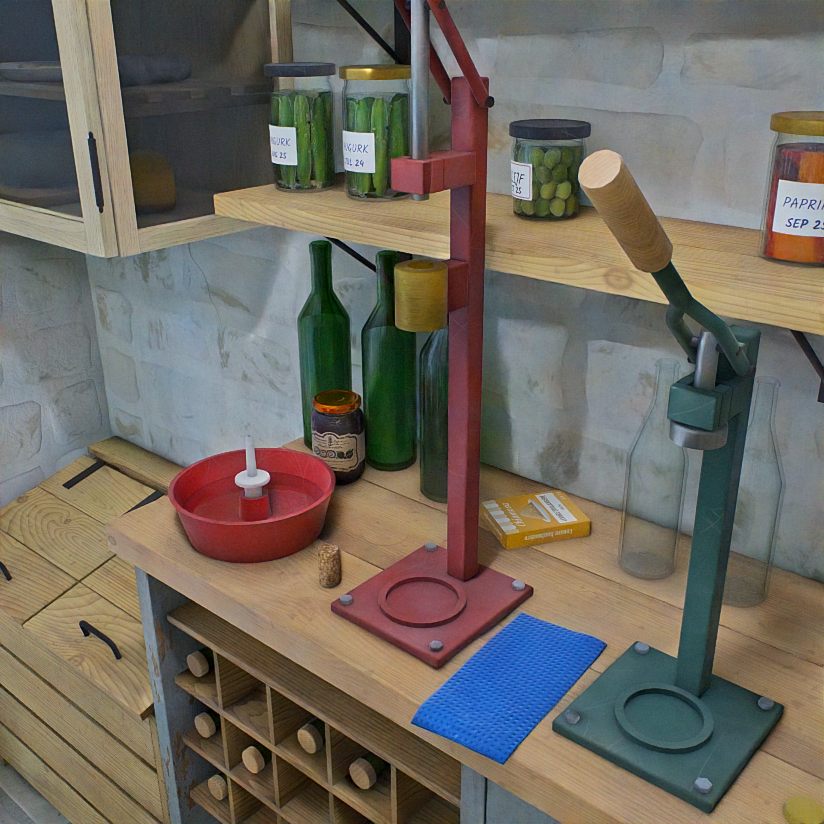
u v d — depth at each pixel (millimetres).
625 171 518
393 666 931
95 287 1916
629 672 901
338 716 1081
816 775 796
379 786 1121
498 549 1130
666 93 1018
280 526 1080
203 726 1307
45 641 1529
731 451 766
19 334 1845
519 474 1323
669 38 998
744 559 1105
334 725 1078
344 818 1158
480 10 1139
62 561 1693
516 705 873
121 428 2020
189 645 1316
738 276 815
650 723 837
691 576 827
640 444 1176
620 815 757
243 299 1607
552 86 1105
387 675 918
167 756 1355
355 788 1118
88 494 1852
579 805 779
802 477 1049
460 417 969
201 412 1797
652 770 785
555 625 984
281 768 1204
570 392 1221
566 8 1064
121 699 1399
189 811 1402
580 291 1164
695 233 971
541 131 981
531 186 1012
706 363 701
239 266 1589
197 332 1727
